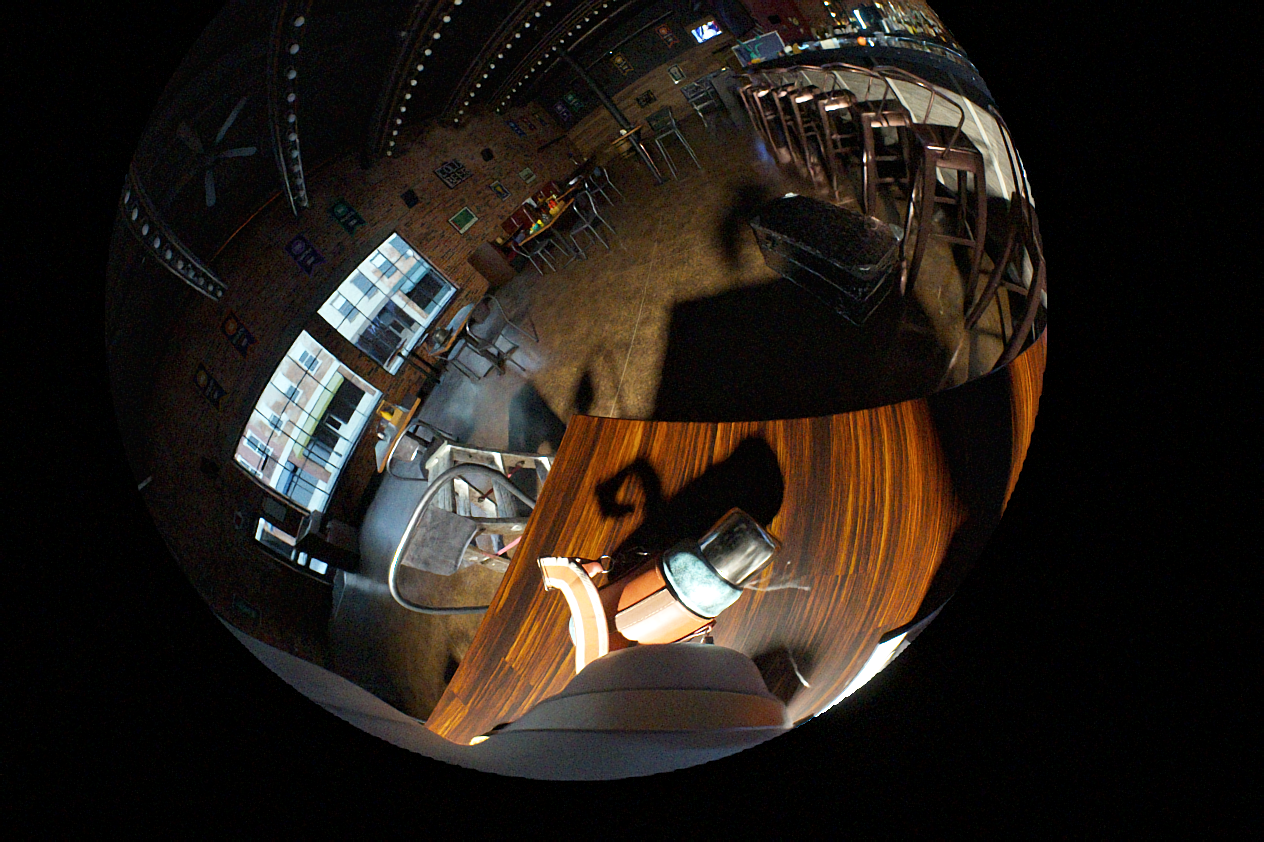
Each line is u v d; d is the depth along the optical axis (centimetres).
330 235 358.4
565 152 1029.5
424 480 140.6
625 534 21.5
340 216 374.1
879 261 51.5
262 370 222.3
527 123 876.0
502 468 95.2
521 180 796.0
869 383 56.1
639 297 208.1
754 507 15.6
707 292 158.9
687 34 522.4
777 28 233.9
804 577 7.5
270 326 248.5
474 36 330.8
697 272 178.9
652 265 227.4
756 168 213.4
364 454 339.2
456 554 39.3
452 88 495.1
